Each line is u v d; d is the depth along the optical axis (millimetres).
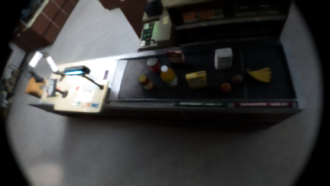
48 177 2293
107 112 1643
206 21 1095
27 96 3602
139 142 2036
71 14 4775
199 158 1710
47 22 3971
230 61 1049
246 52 1146
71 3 4750
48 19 3990
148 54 1449
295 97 882
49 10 3978
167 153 1854
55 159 2399
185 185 1634
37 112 3131
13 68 4316
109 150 2133
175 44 1528
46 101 1759
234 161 1574
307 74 1642
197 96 1132
